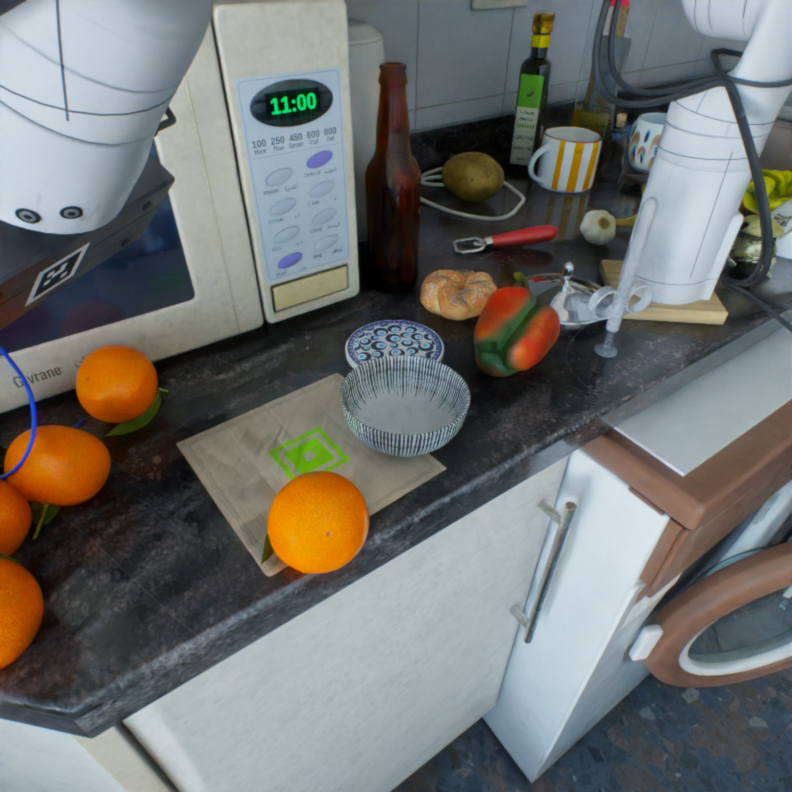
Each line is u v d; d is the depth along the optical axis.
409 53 0.872
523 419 0.489
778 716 1.137
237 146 0.463
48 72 0.168
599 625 0.668
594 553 0.625
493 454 0.456
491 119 1.009
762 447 0.538
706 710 1.145
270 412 0.493
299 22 0.438
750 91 0.468
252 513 0.408
